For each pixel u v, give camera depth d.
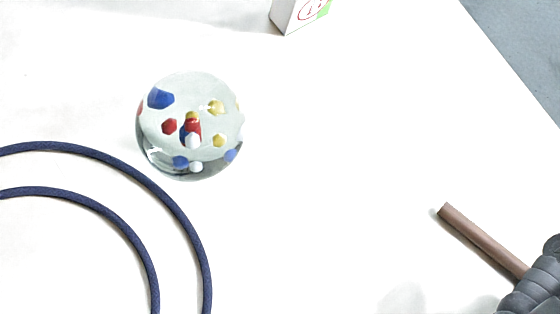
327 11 0.602
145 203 0.534
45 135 0.541
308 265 0.535
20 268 0.508
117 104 0.557
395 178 0.567
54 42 0.566
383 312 0.531
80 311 0.504
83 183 0.533
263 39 0.591
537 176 0.583
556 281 0.463
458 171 0.575
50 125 0.544
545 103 1.683
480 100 0.599
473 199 0.569
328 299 0.529
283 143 0.564
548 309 0.437
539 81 1.700
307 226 0.545
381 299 0.534
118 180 0.537
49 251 0.514
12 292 0.502
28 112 0.545
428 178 0.570
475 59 0.611
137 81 0.565
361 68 0.594
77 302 0.506
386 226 0.553
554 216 0.574
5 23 0.566
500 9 1.751
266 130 0.566
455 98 0.596
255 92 0.575
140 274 0.517
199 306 0.516
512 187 0.577
